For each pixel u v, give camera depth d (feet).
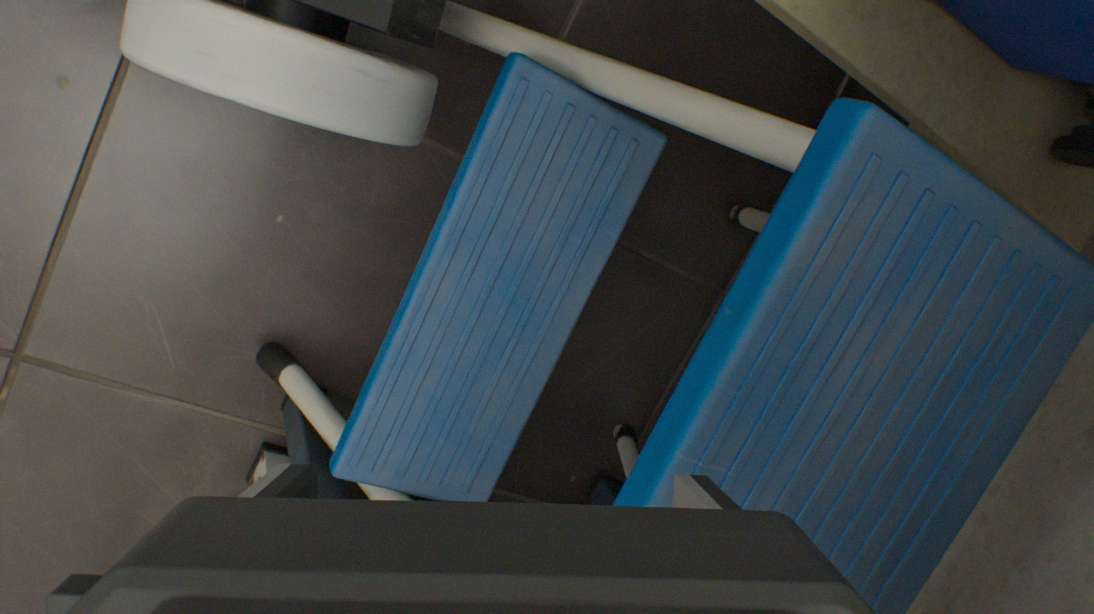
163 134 1.964
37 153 1.880
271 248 2.163
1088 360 1.756
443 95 2.167
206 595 0.299
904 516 1.248
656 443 1.070
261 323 2.233
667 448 1.047
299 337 2.288
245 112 2.011
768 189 2.669
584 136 1.582
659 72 2.367
